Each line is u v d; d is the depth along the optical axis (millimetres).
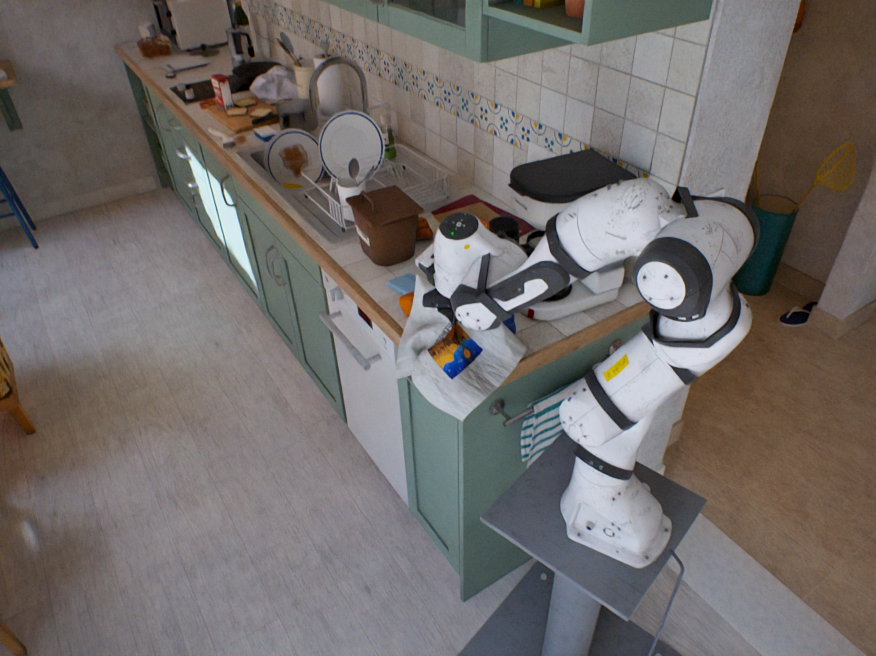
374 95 2525
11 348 2970
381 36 2316
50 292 3323
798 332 2936
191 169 3140
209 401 2670
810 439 2437
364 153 2163
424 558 2084
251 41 3347
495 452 1615
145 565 2082
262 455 2437
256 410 2624
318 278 2008
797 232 3070
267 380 2763
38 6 3406
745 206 894
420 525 2182
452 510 1742
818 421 2507
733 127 1445
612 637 1856
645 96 1438
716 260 823
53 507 2267
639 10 1131
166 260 3540
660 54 1364
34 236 3787
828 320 2868
